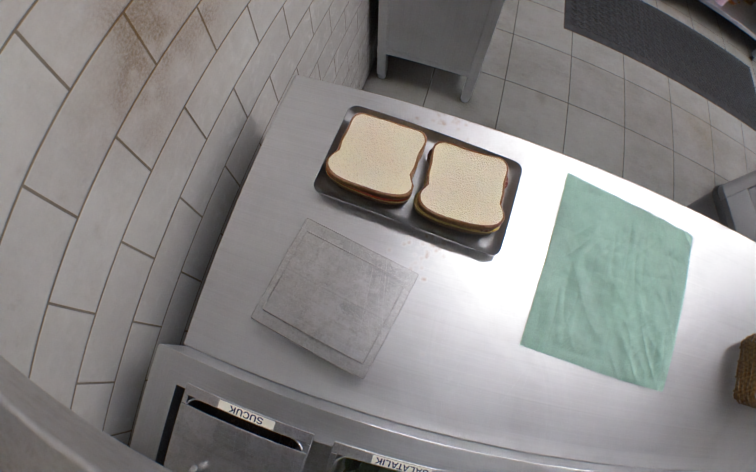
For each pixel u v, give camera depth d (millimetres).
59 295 381
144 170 494
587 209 600
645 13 1886
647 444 498
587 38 1803
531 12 1838
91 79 342
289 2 732
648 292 563
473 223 554
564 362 540
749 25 1686
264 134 862
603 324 552
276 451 436
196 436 438
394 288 530
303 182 612
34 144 295
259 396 460
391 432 450
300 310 523
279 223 595
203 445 435
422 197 564
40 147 304
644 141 1644
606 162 1610
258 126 817
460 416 523
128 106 419
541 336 550
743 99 1750
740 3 1749
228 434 440
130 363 568
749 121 1706
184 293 711
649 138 1649
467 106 1671
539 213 599
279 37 755
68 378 415
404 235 590
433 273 576
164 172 543
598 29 1818
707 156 1634
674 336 543
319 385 535
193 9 463
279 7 701
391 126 593
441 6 1214
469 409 525
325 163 605
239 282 572
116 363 527
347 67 1335
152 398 456
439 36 1354
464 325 557
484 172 574
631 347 541
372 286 531
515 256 582
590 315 556
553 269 575
